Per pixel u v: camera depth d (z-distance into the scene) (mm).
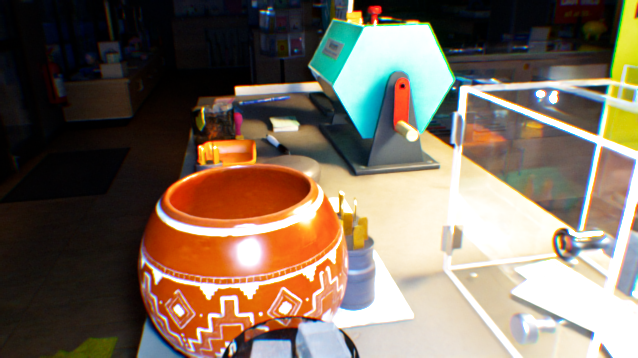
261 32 4913
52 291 2069
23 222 2726
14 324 1859
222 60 8337
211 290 309
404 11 7863
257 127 1093
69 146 4133
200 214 440
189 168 843
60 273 2206
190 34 7490
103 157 3802
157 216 344
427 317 442
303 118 1162
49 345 1742
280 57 4779
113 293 2047
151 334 429
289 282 318
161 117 5050
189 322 319
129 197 3037
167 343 417
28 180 3354
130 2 7774
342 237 371
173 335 334
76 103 4559
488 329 424
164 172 3456
